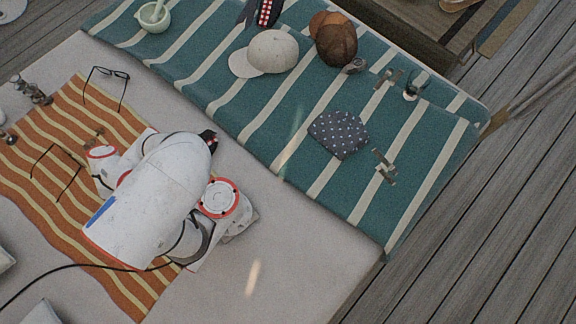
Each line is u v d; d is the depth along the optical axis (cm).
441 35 155.2
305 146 124.6
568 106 193.5
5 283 109.3
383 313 157.2
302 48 139.4
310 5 147.3
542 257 165.5
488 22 163.6
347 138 122.2
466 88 197.8
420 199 118.3
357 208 115.3
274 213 116.7
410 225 116.5
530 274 162.8
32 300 107.6
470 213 172.9
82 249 112.6
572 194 176.1
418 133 126.3
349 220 111.6
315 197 115.5
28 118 129.1
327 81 134.1
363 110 129.7
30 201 118.2
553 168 180.9
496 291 160.3
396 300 159.1
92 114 129.7
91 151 94.6
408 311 157.5
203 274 110.0
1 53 207.2
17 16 215.6
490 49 206.3
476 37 168.6
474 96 196.0
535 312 157.2
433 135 125.8
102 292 108.3
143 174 53.7
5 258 105.0
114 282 109.0
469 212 173.1
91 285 109.0
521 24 213.3
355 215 113.2
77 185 120.1
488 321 156.0
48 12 217.9
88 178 121.0
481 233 169.5
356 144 120.2
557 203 174.5
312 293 107.9
